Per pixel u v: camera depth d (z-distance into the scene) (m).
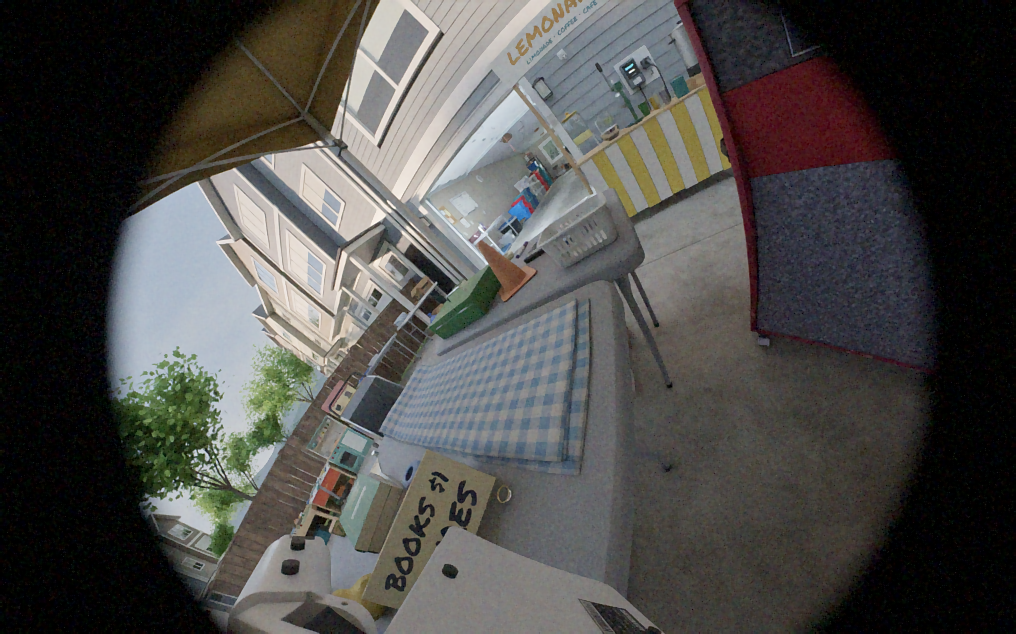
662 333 1.016
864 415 0.287
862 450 0.258
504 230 5.965
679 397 0.776
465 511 0.204
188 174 0.298
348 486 2.782
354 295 4.648
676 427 0.716
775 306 0.512
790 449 0.409
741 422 0.560
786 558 0.269
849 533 0.196
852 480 0.248
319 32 0.370
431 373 0.640
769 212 0.375
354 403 1.677
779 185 0.316
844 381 0.365
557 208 4.801
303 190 3.722
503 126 3.786
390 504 0.283
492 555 0.062
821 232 0.294
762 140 0.272
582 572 0.121
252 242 4.884
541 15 0.804
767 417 0.506
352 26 0.386
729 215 1.101
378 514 0.262
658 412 0.803
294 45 0.352
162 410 1.378
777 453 0.431
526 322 0.429
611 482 0.156
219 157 0.379
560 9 0.757
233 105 0.343
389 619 0.166
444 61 1.899
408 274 5.250
